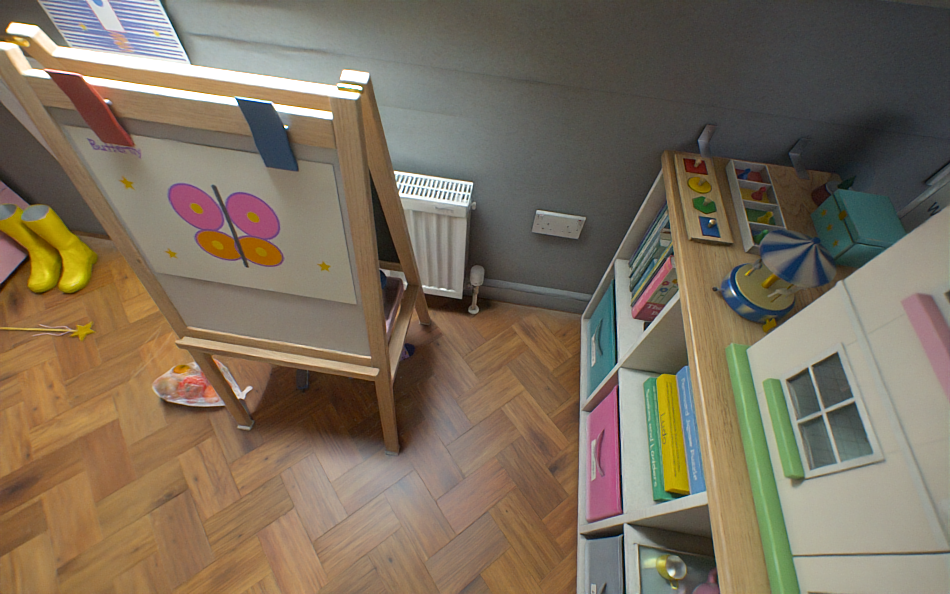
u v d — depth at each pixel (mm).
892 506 387
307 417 1346
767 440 562
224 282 830
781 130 913
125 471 1231
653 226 1065
